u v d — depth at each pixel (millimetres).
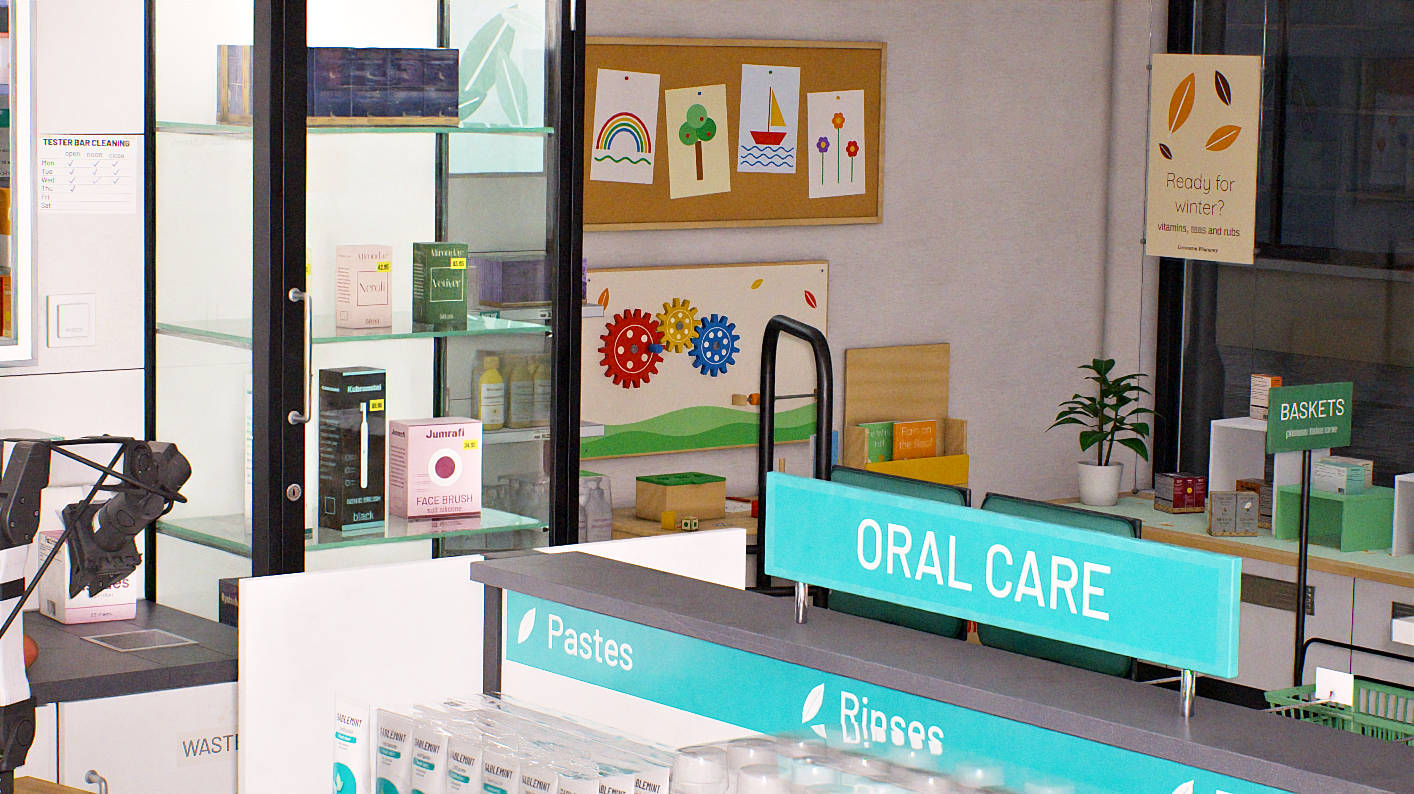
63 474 3925
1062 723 2658
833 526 2975
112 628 4686
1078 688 2746
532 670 3338
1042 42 9501
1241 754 2503
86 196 4800
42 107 4741
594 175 8504
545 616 3313
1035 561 2764
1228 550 8686
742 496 8952
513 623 3360
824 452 5817
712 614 3065
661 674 3161
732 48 8754
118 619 4750
